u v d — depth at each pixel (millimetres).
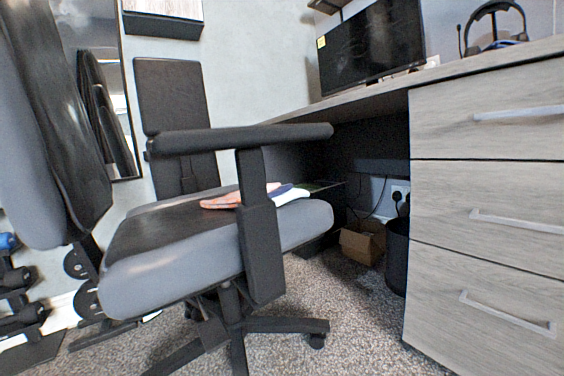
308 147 1258
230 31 982
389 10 723
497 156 296
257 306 282
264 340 622
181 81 752
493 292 324
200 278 280
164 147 178
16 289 524
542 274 264
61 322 666
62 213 217
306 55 1266
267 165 1105
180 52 865
